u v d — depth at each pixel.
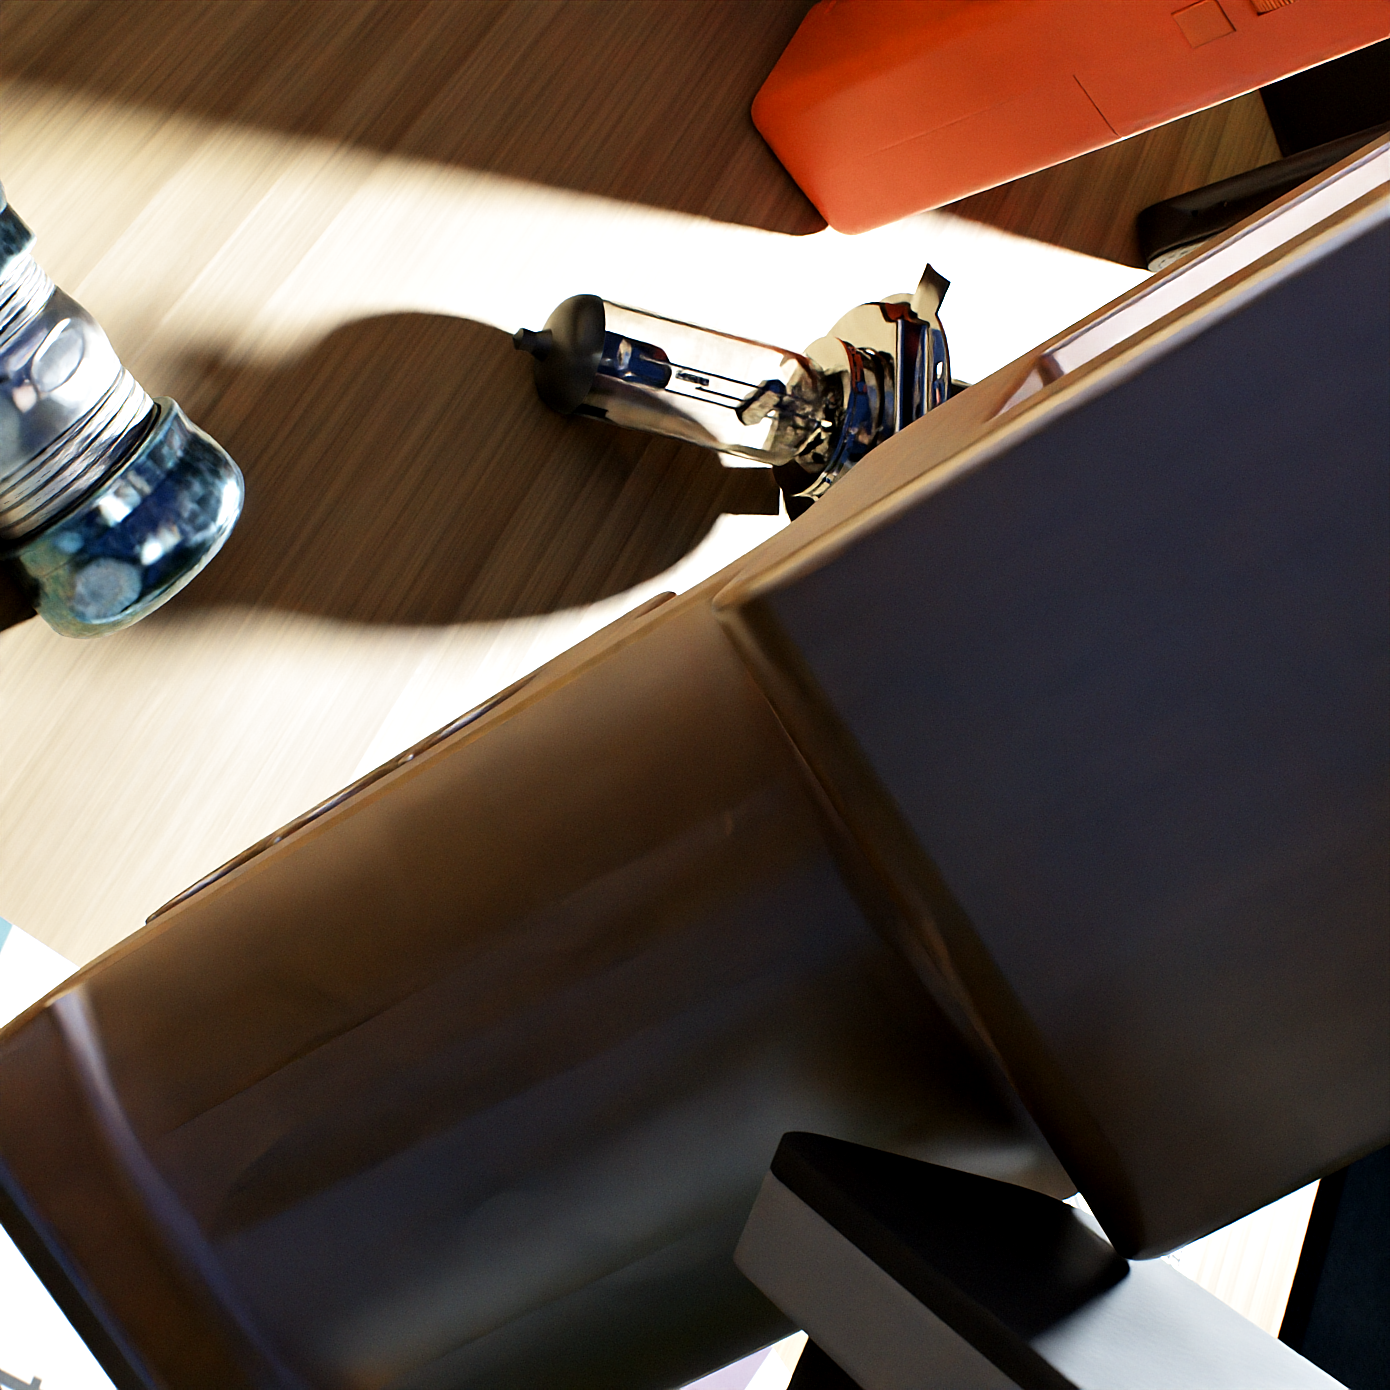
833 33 0.387
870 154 0.381
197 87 0.305
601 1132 0.131
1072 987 0.115
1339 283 0.105
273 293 0.309
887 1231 0.108
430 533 0.322
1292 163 0.450
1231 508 0.108
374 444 0.317
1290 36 0.336
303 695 0.300
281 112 0.315
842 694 0.114
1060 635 0.111
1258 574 0.108
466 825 0.132
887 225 0.415
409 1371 0.139
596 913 0.129
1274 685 0.109
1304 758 0.110
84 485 0.254
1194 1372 0.102
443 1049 0.132
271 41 0.316
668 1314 0.136
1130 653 0.110
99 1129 0.138
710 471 0.367
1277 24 0.335
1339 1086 0.113
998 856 0.114
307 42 0.321
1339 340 0.105
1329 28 0.333
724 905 0.127
